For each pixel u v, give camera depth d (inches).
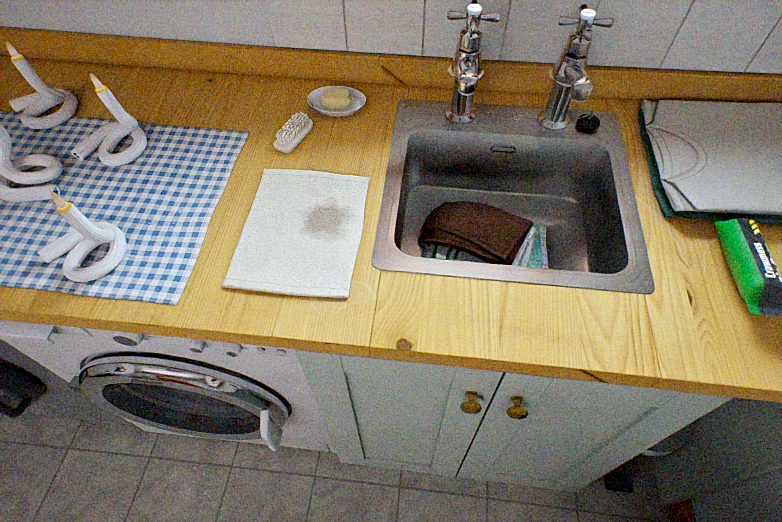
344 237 31.52
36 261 30.90
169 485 56.44
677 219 32.45
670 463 53.51
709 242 31.37
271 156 36.12
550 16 35.27
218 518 54.49
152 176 34.99
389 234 31.87
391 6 35.97
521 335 27.79
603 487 55.96
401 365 29.52
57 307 29.07
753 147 34.34
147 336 34.11
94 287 29.76
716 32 34.99
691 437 49.96
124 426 60.25
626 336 27.72
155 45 40.45
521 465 46.78
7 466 57.88
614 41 36.26
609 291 29.38
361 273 30.24
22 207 33.42
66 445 59.10
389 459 51.17
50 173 34.25
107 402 43.77
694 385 26.57
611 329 27.97
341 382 33.10
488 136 37.51
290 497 55.58
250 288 29.44
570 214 40.82
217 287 29.75
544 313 28.57
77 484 56.66
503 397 31.88
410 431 41.88
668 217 32.55
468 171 40.74
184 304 29.11
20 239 31.89
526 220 36.80
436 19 36.37
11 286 29.85
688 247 31.16
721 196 31.56
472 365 27.90
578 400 31.60
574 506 54.88
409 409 37.11
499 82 39.48
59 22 40.79
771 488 40.91
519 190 41.88
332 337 27.81
